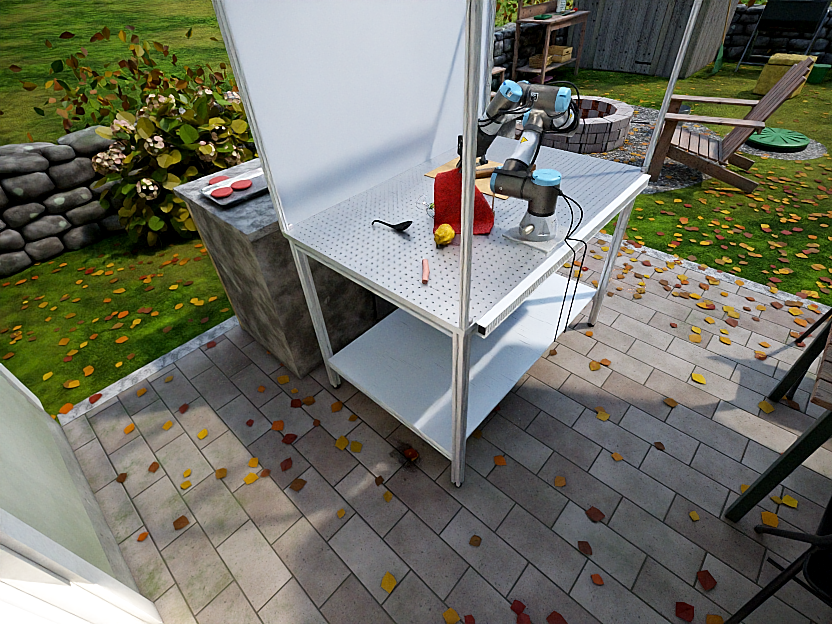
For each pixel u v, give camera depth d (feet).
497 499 5.430
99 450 6.289
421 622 4.476
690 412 6.269
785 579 3.658
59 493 4.564
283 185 4.797
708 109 16.951
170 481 5.851
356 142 5.318
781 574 3.686
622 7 20.803
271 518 5.392
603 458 5.784
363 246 4.676
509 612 4.503
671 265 9.050
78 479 5.586
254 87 4.110
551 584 4.680
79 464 6.113
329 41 4.489
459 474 5.304
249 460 6.036
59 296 9.369
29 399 5.891
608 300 8.305
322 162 5.062
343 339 7.528
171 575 4.945
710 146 11.862
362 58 4.876
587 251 9.649
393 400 5.787
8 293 9.560
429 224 4.976
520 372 6.051
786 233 9.773
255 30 3.904
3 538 2.951
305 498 5.569
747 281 8.519
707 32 20.151
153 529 5.362
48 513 3.972
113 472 6.001
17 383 5.776
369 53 4.918
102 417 6.753
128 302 9.069
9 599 3.016
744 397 6.422
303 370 7.090
